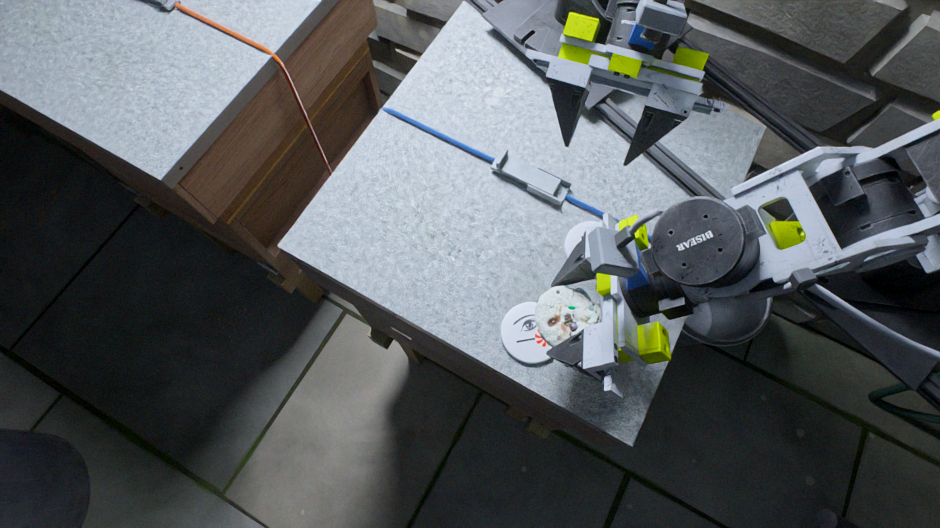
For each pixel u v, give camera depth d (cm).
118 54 73.6
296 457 134.6
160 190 77.2
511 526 129.6
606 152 68.9
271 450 135.2
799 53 84.4
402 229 64.4
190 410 138.5
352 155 68.2
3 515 103.8
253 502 130.7
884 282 57.4
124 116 69.8
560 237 64.3
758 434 138.5
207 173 73.9
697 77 45.2
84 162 165.8
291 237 63.8
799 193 33.3
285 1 77.7
